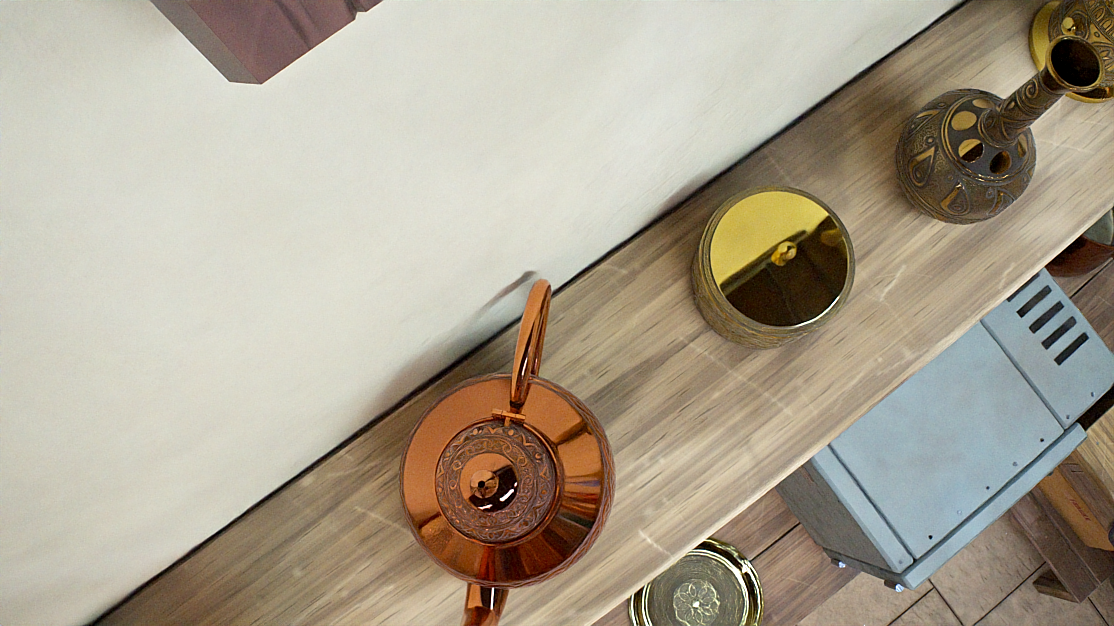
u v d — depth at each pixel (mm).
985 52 583
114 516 362
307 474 533
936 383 1094
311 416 438
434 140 252
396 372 475
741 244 487
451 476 391
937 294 545
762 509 1480
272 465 475
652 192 497
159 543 459
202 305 245
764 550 1468
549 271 503
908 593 2240
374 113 216
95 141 154
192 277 226
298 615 513
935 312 542
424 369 515
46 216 162
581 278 555
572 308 551
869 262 551
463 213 323
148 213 186
